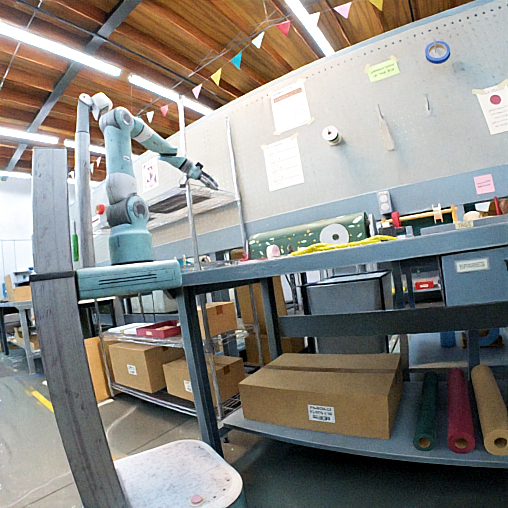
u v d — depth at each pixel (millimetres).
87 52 3412
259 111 1648
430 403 871
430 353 1476
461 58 1012
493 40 919
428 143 1146
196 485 725
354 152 1349
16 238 7000
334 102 1385
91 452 570
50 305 576
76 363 590
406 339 1365
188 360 1088
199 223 1959
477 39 957
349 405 894
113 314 2597
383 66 1219
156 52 3834
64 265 615
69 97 4378
